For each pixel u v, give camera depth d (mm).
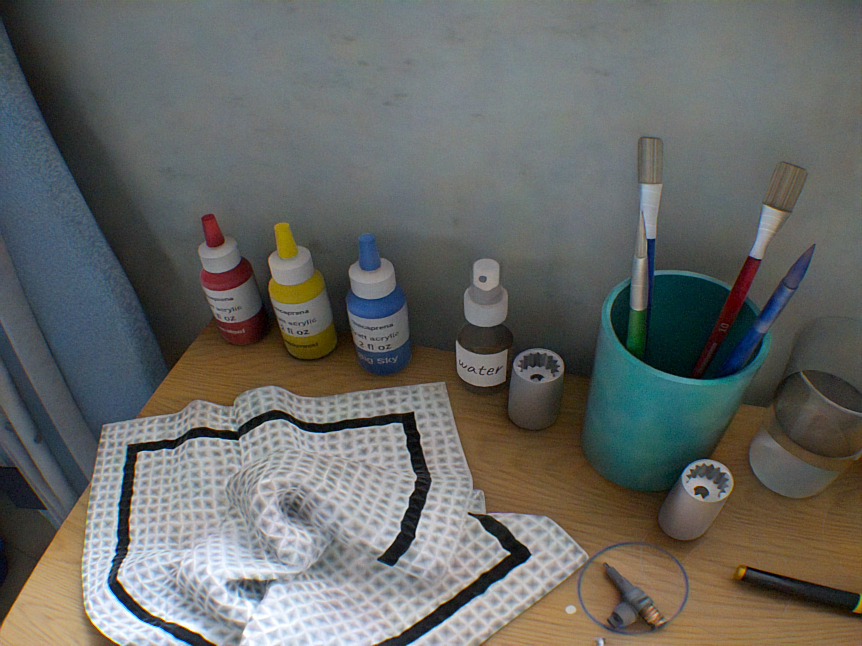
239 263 419
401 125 349
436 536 312
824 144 274
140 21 337
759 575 293
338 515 299
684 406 286
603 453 346
